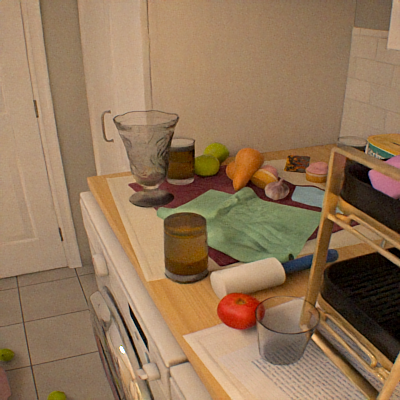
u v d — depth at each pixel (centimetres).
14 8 166.8
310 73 127.2
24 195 212.1
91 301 108.7
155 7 101.7
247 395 52.2
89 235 116.6
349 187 50.1
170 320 66.0
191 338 62.0
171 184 112.0
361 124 132.1
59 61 185.0
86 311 207.2
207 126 124.0
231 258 80.7
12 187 206.9
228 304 61.8
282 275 70.7
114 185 112.7
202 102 119.6
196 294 71.7
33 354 179.4
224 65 116.3
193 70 113.9
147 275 76.5
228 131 127.3
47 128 197.3
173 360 63.2
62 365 174.2
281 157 131.2
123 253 90.2
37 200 214.8
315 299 60.8
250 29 113.5
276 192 100.9
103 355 125.2
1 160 198.3
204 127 123.8
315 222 92.8
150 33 104.7
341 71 130.8
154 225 93.2
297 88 128.3
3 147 195.3
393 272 64.6
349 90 133.1
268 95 126.0
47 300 214.4
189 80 115.0
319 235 54.2
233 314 60.7
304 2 114.7
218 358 58.2
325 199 51.5
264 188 108.1
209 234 85.3
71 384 164.7
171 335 67.9
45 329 194.5
